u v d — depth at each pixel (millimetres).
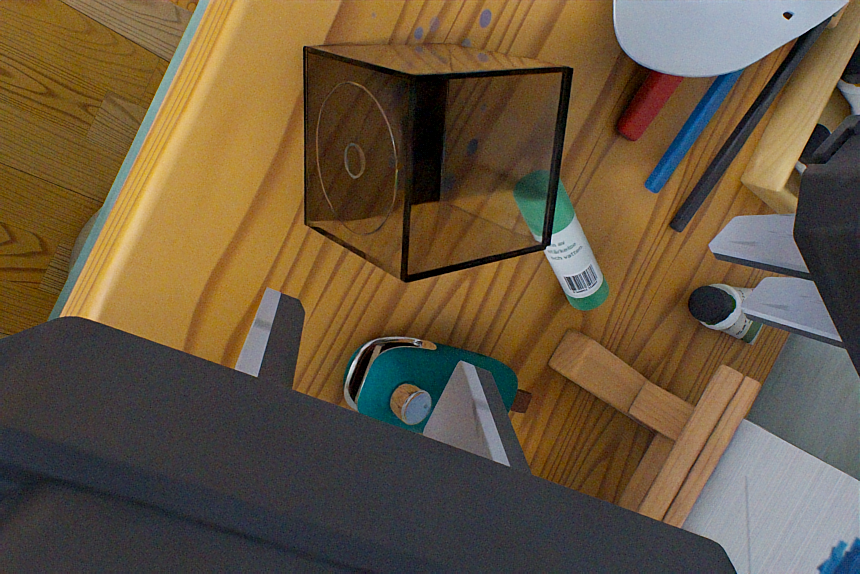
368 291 389
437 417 168
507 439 139
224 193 324
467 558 85
